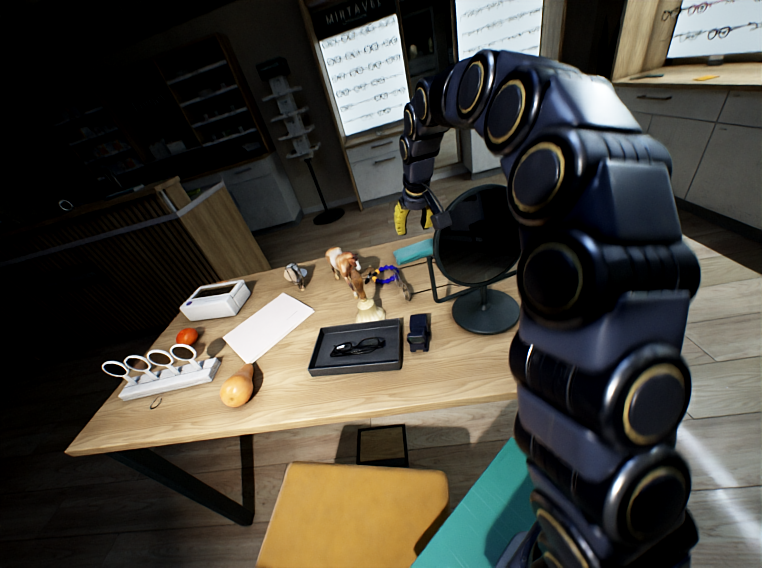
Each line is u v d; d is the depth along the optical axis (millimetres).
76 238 1806
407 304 747
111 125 3060
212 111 3162
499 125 177
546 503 181
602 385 127
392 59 2715
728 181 1556
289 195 3524
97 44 2834
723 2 1678
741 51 1644
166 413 665
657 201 133
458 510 504
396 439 1200
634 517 134
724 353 1135
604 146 133
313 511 669
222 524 1119
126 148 3174
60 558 1177
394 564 561
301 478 735
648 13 1930
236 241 2235
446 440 1149
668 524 140
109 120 3159
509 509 487
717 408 1000
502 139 179
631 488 134
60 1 2649
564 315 138
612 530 137
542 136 149
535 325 160
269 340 763
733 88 1426
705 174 1663
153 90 3023
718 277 1417
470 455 1085
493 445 1091
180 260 1901
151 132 3268
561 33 2449
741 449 901
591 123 139
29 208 3764
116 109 3057
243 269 2250
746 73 1497
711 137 1593
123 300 2122
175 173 3572
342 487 693
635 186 131
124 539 1170
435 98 272
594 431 135
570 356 140
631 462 136
